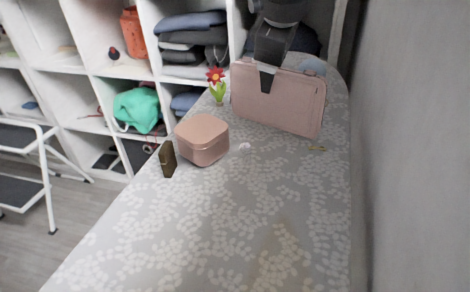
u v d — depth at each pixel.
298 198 0.444
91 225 1.530
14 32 1.304
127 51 1.496
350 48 1.286
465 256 0.168
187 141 0.475
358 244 0.487
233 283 0.344
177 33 1.096
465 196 0.177
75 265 0.372
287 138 0.567
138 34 1.287
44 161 1.384
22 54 1.355
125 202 0.454
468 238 0.167
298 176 0.482
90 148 1.842
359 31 1.045
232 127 0.606
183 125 0.509
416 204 0.255
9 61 1.418
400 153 0.325
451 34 0.234
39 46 1.417
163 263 0.369
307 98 0.499
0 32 1.835
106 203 1.647
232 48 1.042
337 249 0.372
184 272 0.358
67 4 1.150
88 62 1.292
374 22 0.691
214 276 0.352
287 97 0.520
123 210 0.441
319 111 0.518
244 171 0.498
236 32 1.041
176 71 1.188
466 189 0.177
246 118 0.629
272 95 0.535
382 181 0.388
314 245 0.379
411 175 0.279
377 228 0.377
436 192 0.219
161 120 1.477
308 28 1.152
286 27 0.417
